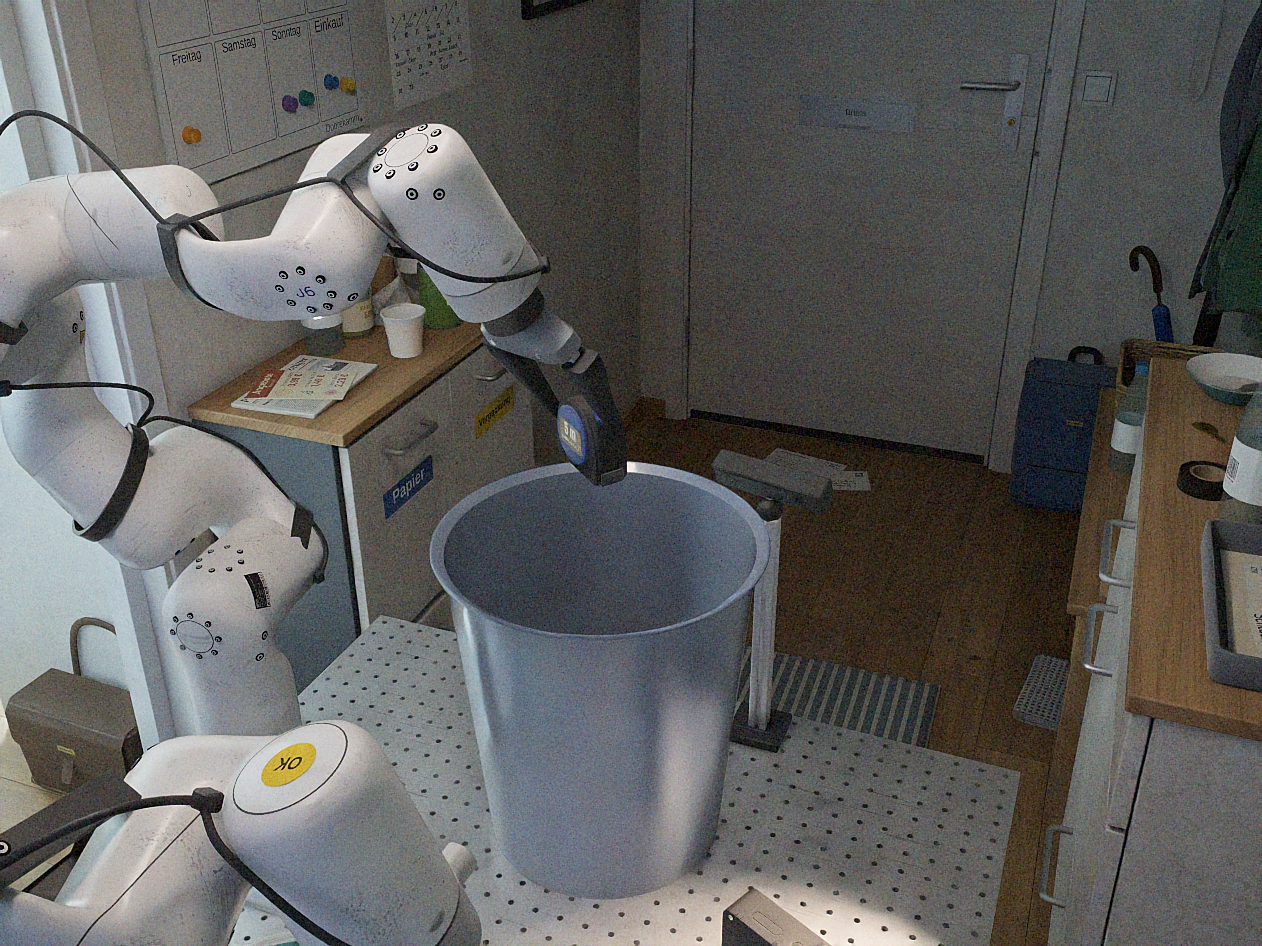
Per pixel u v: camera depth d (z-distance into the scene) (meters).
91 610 2.299
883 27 3.120
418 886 0.569
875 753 1.372
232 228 1.936
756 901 1.093
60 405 1.074
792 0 3.173
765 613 1.320
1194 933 1.193
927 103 3.160
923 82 3.142
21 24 1.565
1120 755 1.148
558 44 2.901
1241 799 1.113
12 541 2.295
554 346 0.949
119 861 0.536
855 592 2.972
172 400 1.873
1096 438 2.663
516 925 1.164
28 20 1.559
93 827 0.540
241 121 1.904
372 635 1.573
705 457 3.598
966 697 2.620
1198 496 1.408
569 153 3.057
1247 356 1.694
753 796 1.313
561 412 1.065
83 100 1.612
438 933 0.580
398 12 2.258
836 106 3.240
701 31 3.291
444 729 1.411
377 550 1.947
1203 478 1.445
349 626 1.966
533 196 2.908
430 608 2.157
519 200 2.844
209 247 0.865
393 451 1.909
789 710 2.577
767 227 3.457
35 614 2.365
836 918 1.169
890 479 3.473
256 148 1.946
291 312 0.888
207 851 0.554
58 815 0.535
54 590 2.313
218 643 1.101
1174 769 1.125
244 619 1.101
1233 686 1.110
